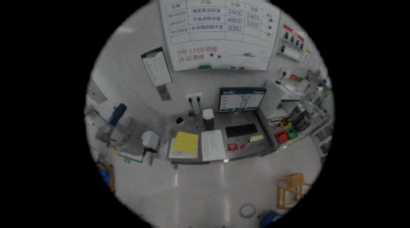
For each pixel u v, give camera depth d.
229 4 0.183
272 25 0.239
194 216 0.525
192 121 0.863
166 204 0.611
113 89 0.484
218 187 0.866
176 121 0.823
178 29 0.300
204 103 0.862
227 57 0.486
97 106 0.546
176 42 0.367
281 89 0.458
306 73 0.484
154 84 0.584
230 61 0.511
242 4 0.171
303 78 0.554
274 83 0.525
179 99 0.782
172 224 0.366
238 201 0.671
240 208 0.582
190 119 0.834
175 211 0.551
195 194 0.790
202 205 0.665
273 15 0.173
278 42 0.336
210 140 0.700
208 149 0.641
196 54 0.457
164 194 0.730
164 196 0.705
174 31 0.305
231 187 0.847
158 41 0.335
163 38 0.329
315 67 0.365
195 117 0.866
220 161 1.051
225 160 0.608
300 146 1.027
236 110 0.786
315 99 0.665
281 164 0.924
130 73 0.443
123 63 0.349
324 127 0.633
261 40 0.355
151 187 0.765
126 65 0.374
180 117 0.861
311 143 0.952
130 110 0.800
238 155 0.586
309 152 0.835
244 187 0.816
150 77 0.524
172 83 0.627
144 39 0.287
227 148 0.639
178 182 0.909
